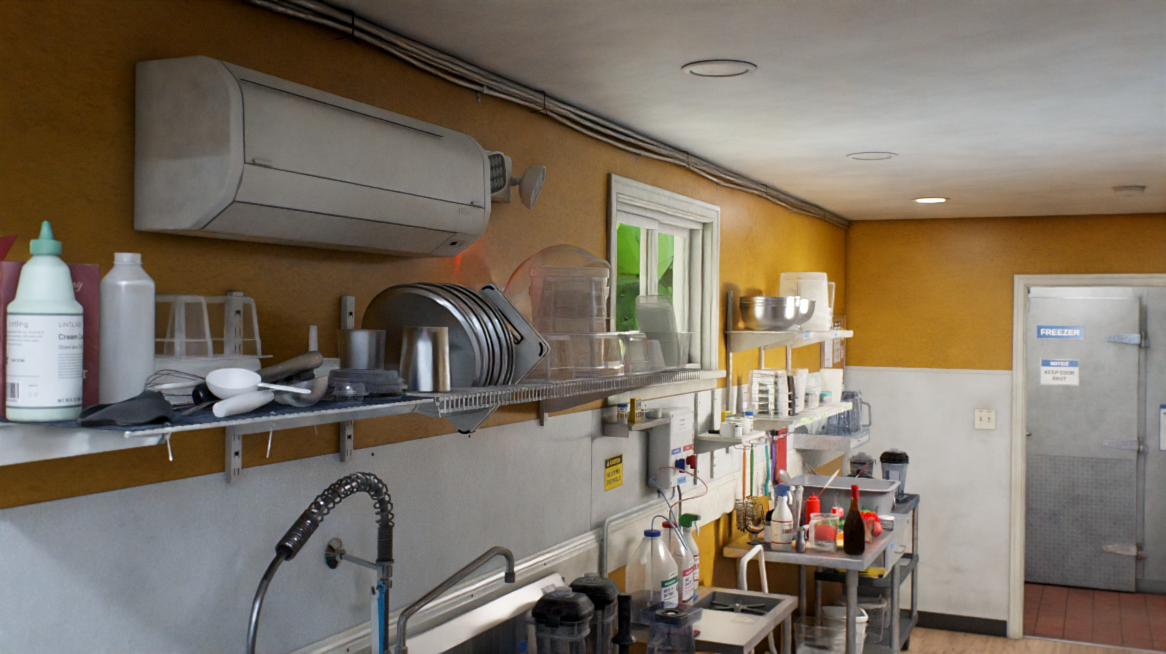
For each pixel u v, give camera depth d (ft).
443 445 9.029
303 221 6.588
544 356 7.627
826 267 21.604
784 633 13.162
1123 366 25.628
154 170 6.051
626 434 11.828
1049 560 26.264
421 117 8.692
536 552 10.555
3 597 5.410
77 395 4.696
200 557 6.597
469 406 6.681
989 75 9.450
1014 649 21.098
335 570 7.769
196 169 5.931
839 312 22.738
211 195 5.889
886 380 22.832
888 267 22.815
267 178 6.102
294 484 7.360
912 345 22.622
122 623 6.074
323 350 7.632
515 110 10.081
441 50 8.795
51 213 5.640
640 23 7.922
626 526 12.458
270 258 7.133
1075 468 26.034
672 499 13.574
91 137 5.857
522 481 10.278
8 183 5.416
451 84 9.085
